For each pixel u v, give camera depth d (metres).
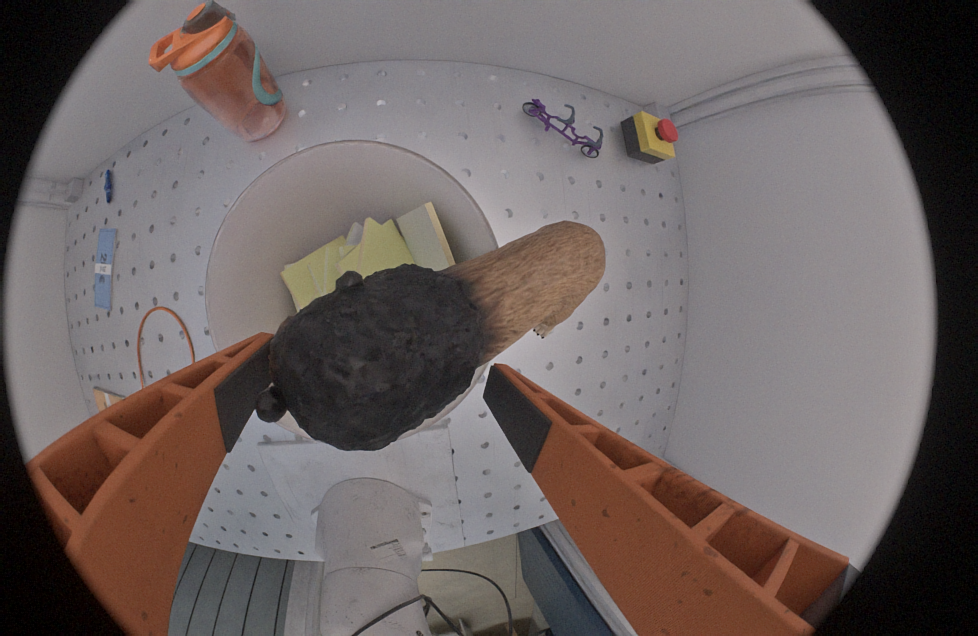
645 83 0.295
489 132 0.320
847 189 0.096
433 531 0.381
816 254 0.183
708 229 0.382
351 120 0.275
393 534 0.271
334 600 0.161
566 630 0.817
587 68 0.289
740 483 0.306
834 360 0.160
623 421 0.454
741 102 0.207
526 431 0.057
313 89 0.252
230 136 0.233
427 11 0.184
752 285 0.311
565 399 0.408
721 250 0.363
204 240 0.249
